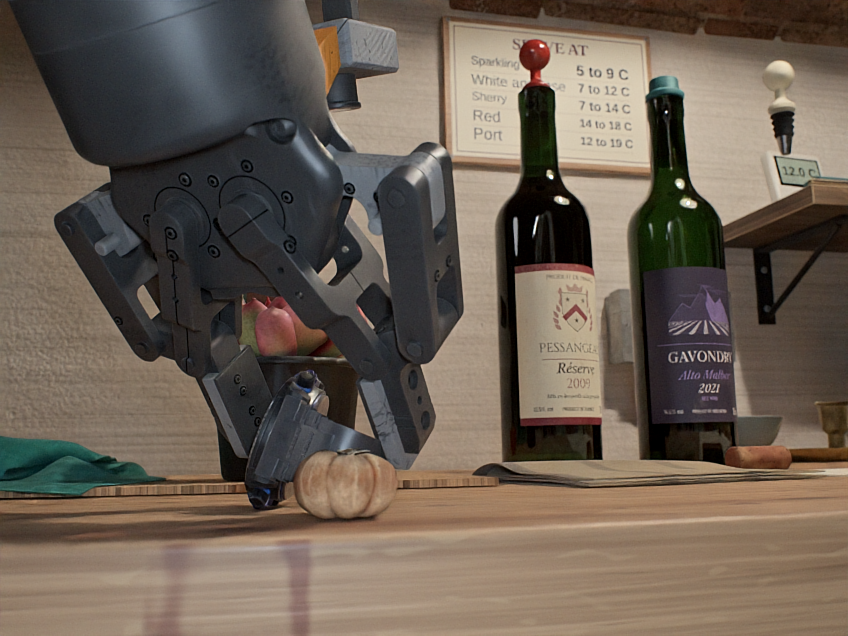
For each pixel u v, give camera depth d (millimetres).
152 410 905
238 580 190
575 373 615
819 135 1155
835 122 1164
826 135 1157
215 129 217
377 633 195
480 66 1040
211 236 260
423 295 239
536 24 1081
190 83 210
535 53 677
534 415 611
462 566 202
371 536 199
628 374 1036
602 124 1066
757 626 216
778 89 736
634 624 209
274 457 280
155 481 504
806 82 1163
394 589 197
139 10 201
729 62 1139
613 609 208
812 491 327
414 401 275
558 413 608
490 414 989
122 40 204
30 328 890
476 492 390
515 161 1032
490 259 1018
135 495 424
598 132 1063
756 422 831
